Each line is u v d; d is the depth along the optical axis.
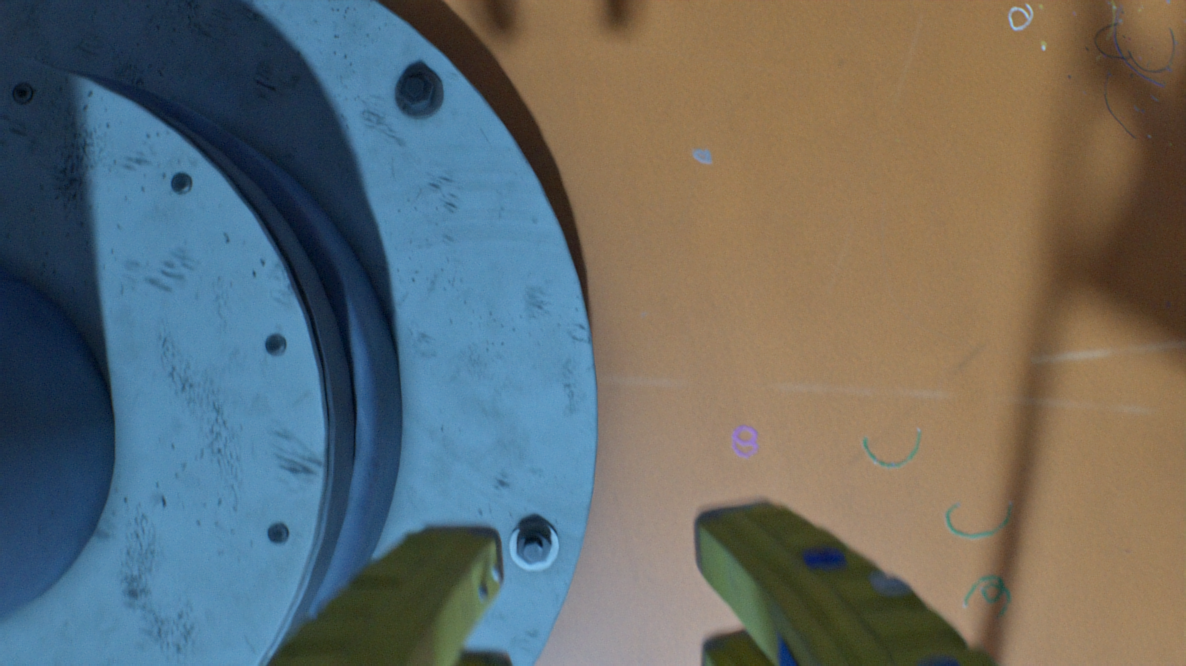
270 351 0.283
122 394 0.280
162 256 0.282
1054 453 0.443
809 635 0.106
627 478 0.430
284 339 0.283
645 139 0.433
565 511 0.382
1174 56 0.451
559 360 0.382
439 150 0.381
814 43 0.439
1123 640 0.444
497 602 0.379
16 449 0.227
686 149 0.434
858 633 0.104
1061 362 0.444
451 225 0.381
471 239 0.381
